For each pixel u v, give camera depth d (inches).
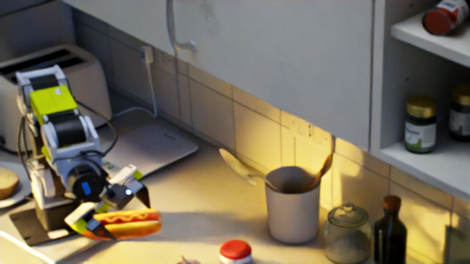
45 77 85.98
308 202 90.52
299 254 91.63
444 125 69.19
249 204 97.92
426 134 65.57
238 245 89.09
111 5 83.13
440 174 64.60
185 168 103.18
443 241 87.42
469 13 62.74
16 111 103.19
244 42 72.66
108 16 84.13
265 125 98.78
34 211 96.70
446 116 69.85
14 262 92.10
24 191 99.88
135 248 93.10
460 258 86.77
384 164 88.82
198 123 106.95
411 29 62.03
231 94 100.75
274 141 98.78
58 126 80.81
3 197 99.10
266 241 93.27
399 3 62.27
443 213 86.02
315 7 65.95
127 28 82.81
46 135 80.69
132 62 111.37
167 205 98.23
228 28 73.33
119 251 92.83
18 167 103.18
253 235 94.05
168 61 105.59
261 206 97.59
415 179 86.79
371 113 66.49
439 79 67.70
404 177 87.66
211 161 104.05
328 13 65.31
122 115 111.85
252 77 73.62
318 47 67.28
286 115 95.83
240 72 74.40
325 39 66.48
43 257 91.71
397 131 67.34
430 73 66.87
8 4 108.48
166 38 79.42
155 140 106.27
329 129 69.82
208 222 95.85
